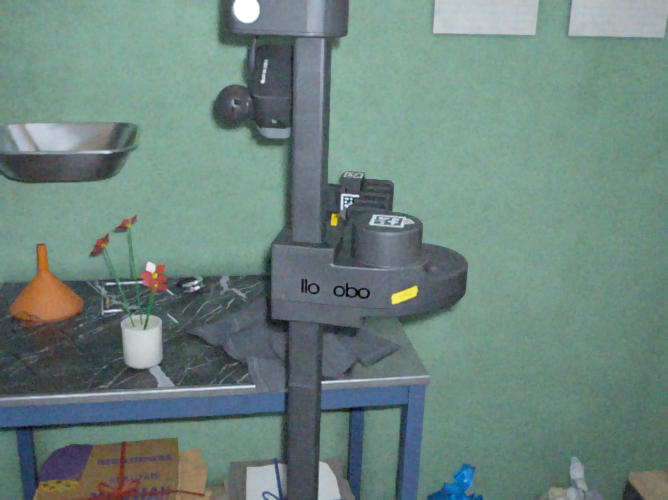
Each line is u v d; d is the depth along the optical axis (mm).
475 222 1925
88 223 1778
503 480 2191
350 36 1735
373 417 2059
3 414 1356
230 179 1797
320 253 981
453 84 1806
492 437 2139
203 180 1788
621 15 1807
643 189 1968
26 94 1669
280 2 894
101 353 1490
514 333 2043
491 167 1886
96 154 1426
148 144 1743
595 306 2055
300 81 935
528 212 1938
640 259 2031
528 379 2096
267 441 2033
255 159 1791
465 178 1884
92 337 1548
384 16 1732
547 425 2154
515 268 1982
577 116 1878
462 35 1772
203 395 1395
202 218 1816
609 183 1948
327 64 932
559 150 1899
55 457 1854
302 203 982
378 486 2132
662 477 1771
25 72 1654
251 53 1072
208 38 1690
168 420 1969
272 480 1874
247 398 1419
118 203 1775
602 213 1971
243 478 1893
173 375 1424
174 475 1800
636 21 1818
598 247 2000
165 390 1381
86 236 1787
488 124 1850
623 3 1799
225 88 1080
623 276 2039
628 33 1824
